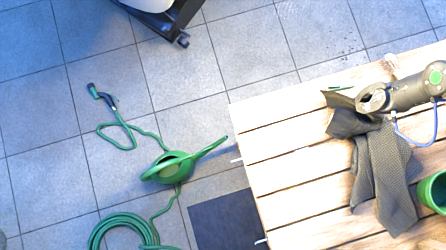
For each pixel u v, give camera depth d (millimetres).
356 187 975
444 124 1029
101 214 1821
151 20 1877
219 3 2018
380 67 1058
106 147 1879
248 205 1824
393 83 781
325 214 987
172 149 1877
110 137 1888
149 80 1941
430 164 1009
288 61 1960
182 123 1901
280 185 999
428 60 1061
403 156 990
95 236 1763
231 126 1898
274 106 1038
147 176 1584
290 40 1980
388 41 1979
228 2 2019
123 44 1976
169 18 1814
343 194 995
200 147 1879
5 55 1965
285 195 995
